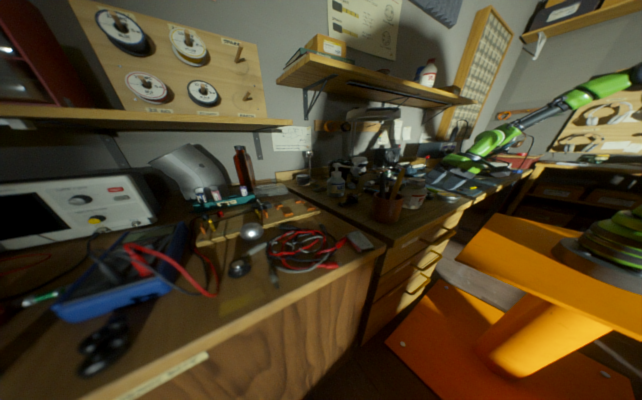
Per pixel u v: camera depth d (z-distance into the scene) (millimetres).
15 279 234
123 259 221
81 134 441
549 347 455
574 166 1312
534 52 1529
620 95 1270
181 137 549
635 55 1204
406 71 940
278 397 375
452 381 570
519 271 370
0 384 132
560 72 1455
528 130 1686
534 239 485
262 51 567
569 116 1482
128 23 304
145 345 156
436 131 1381
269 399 352
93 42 316
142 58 354
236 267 231
